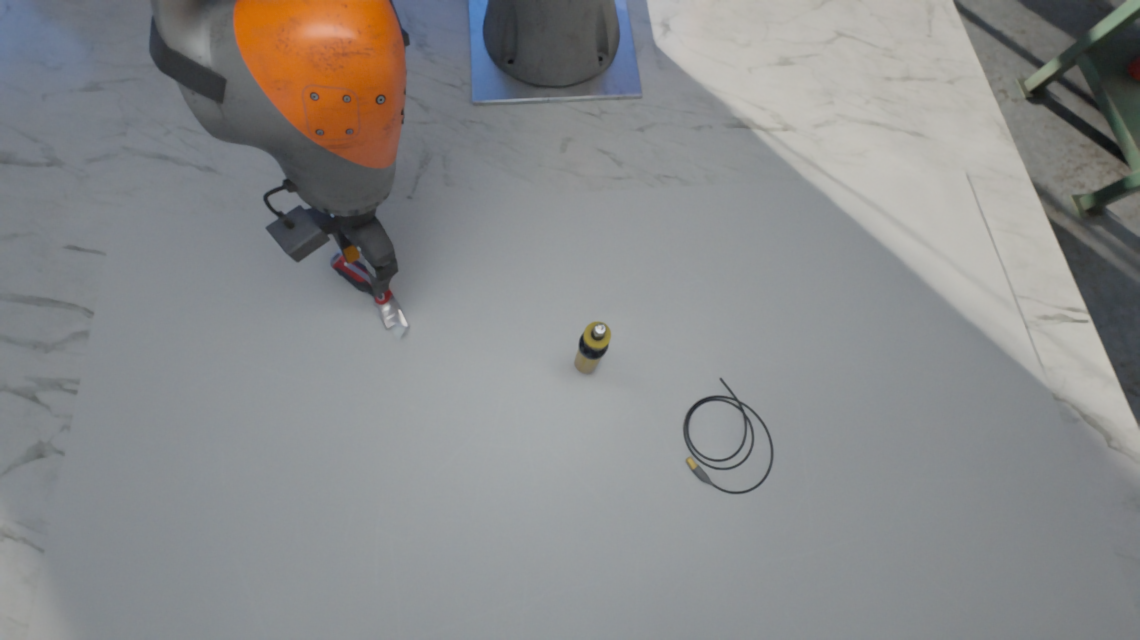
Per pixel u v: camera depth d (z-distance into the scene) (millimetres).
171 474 601
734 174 776
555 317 688
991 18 1913
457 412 641
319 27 314
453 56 820
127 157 732
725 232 743
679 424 651
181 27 315
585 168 766
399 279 693
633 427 647
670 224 742
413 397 644
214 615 558
